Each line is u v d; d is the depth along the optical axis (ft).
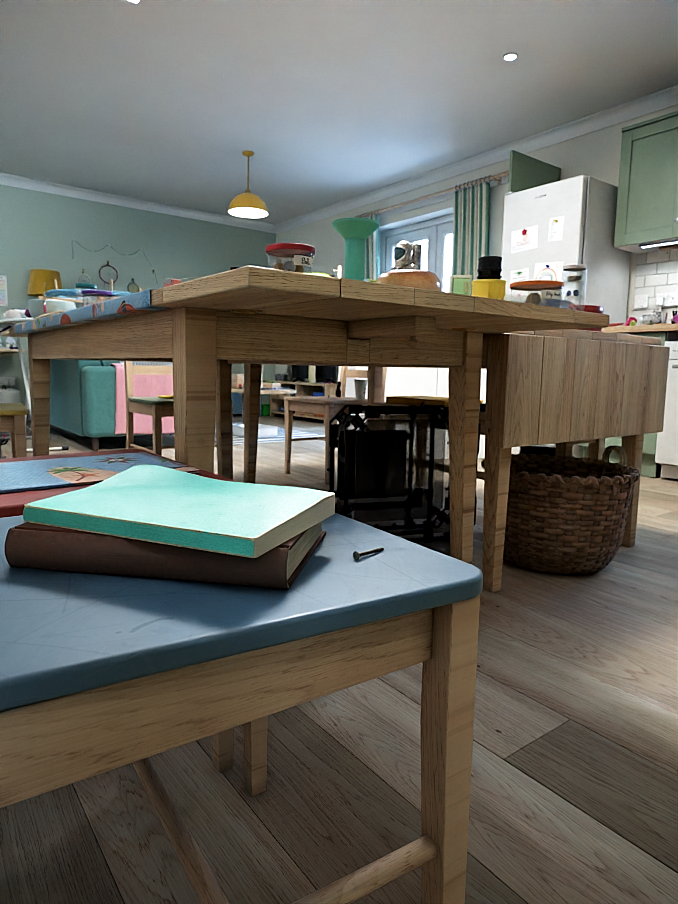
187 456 3.532
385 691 3.767
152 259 22.504
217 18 10.311
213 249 23.929
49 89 13.126
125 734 1.186
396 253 6.523
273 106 13.745
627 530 7.008
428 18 10.182
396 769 3.035
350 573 1.614
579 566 5.888
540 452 8.368
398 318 3.787
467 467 5.081
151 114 14.325
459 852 1.714
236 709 1.324
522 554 6.054
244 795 2.827
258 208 16.509
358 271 3.132
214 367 3.574
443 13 10.030
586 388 5.809
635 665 4.170
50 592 1.436
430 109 13.730
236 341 3.687
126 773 2.961
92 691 1.140
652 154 12.084
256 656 1.338
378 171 18.106
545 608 5.146
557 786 2.932
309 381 22.329
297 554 1.623
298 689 1.413
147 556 1.519
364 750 3.180
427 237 19.431
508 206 13.495
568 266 4.224
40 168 18.488
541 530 5.853
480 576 1.625
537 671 4.057
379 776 2.981
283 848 2.525
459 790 1.683
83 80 12.675
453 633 1.596
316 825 2.651
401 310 3.387
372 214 20.044
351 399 10.786
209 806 2.751
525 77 12.148
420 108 13.688
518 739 3.302
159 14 10.230
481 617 4.929
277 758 3.100
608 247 12.867
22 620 1.277
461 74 12.080
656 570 6.207
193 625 1.271
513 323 4.127
